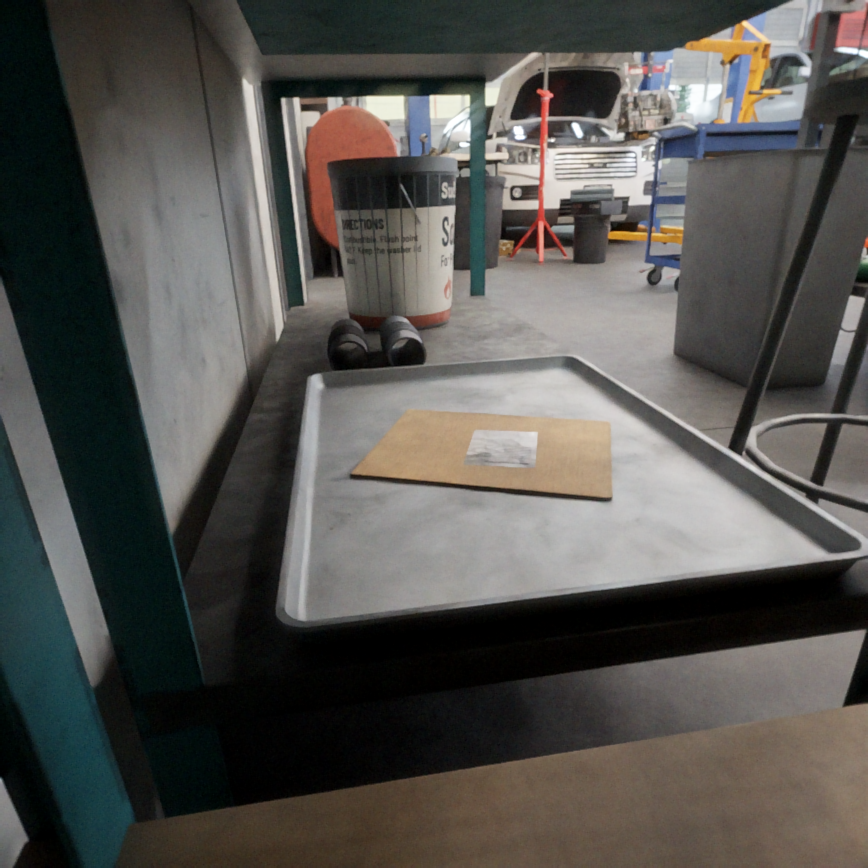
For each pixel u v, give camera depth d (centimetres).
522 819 29.2
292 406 89.4
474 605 40.2
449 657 40.2
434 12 54.0
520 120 667.0
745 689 70.0
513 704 69.2
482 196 171.5
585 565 48.1
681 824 28.7
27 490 37.0
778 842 27.7
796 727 33.6
